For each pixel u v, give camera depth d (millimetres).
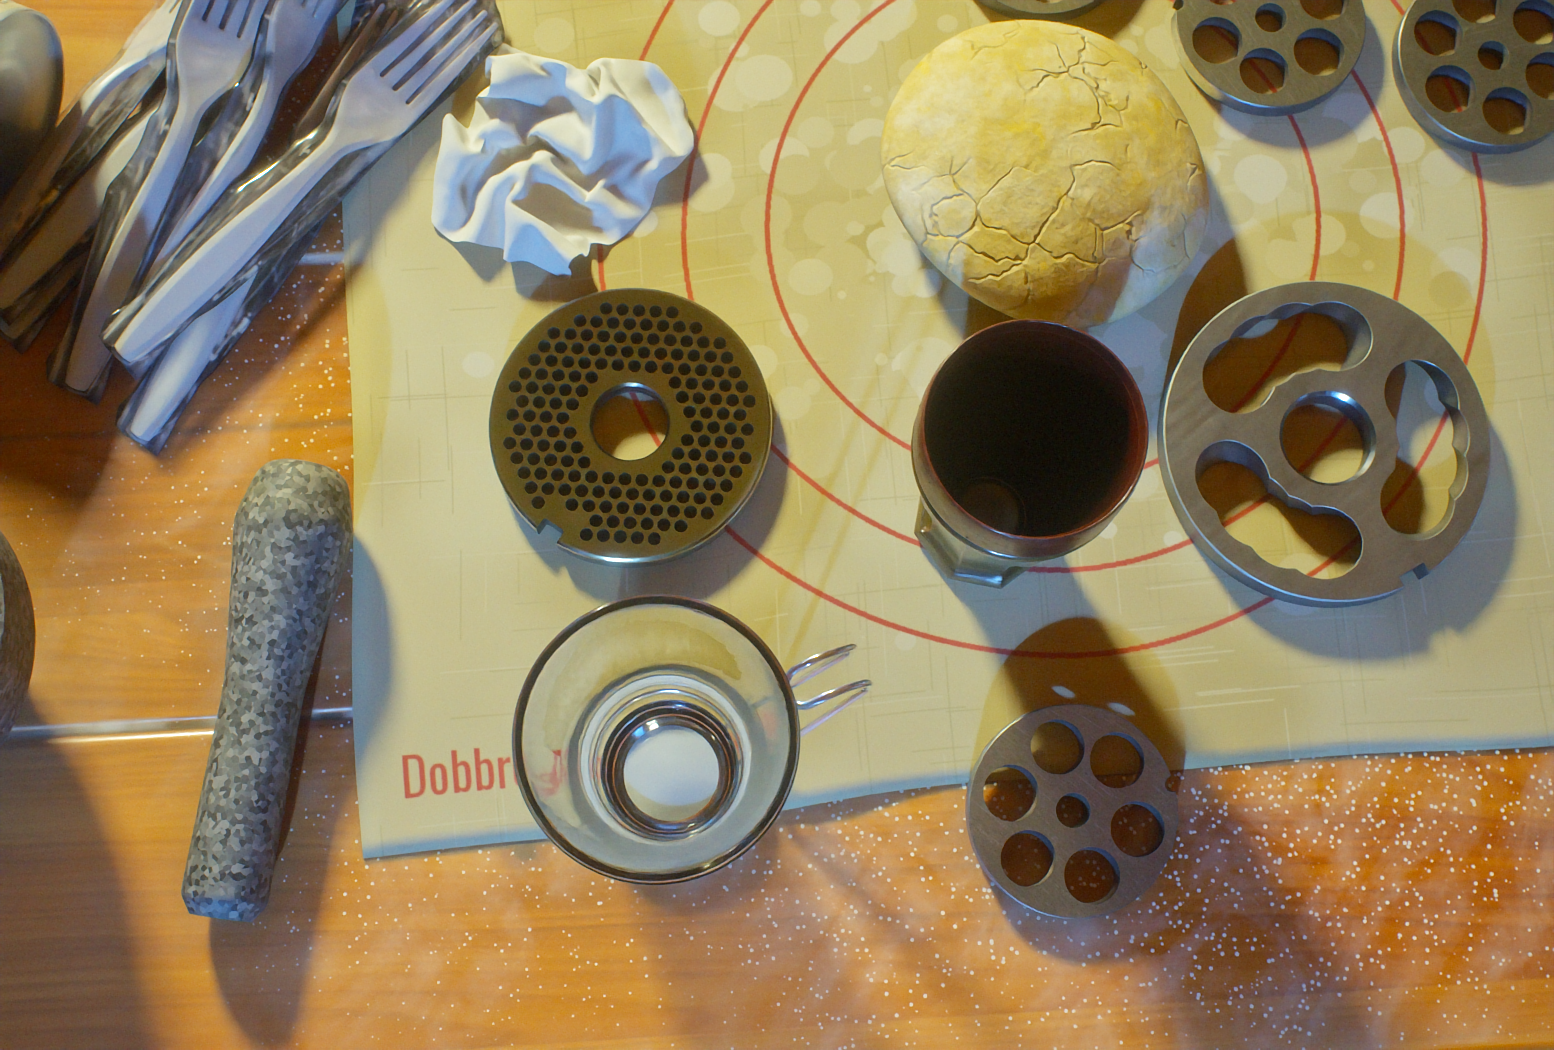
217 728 662
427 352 716
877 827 683
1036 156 693
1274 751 691
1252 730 692
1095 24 750
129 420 709
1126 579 703
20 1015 664
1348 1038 671
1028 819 673
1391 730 693
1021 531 696
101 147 707
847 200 732
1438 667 698
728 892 677
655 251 727
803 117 738
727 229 729
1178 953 676
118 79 715
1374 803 688
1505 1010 674
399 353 716
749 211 730
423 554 700
